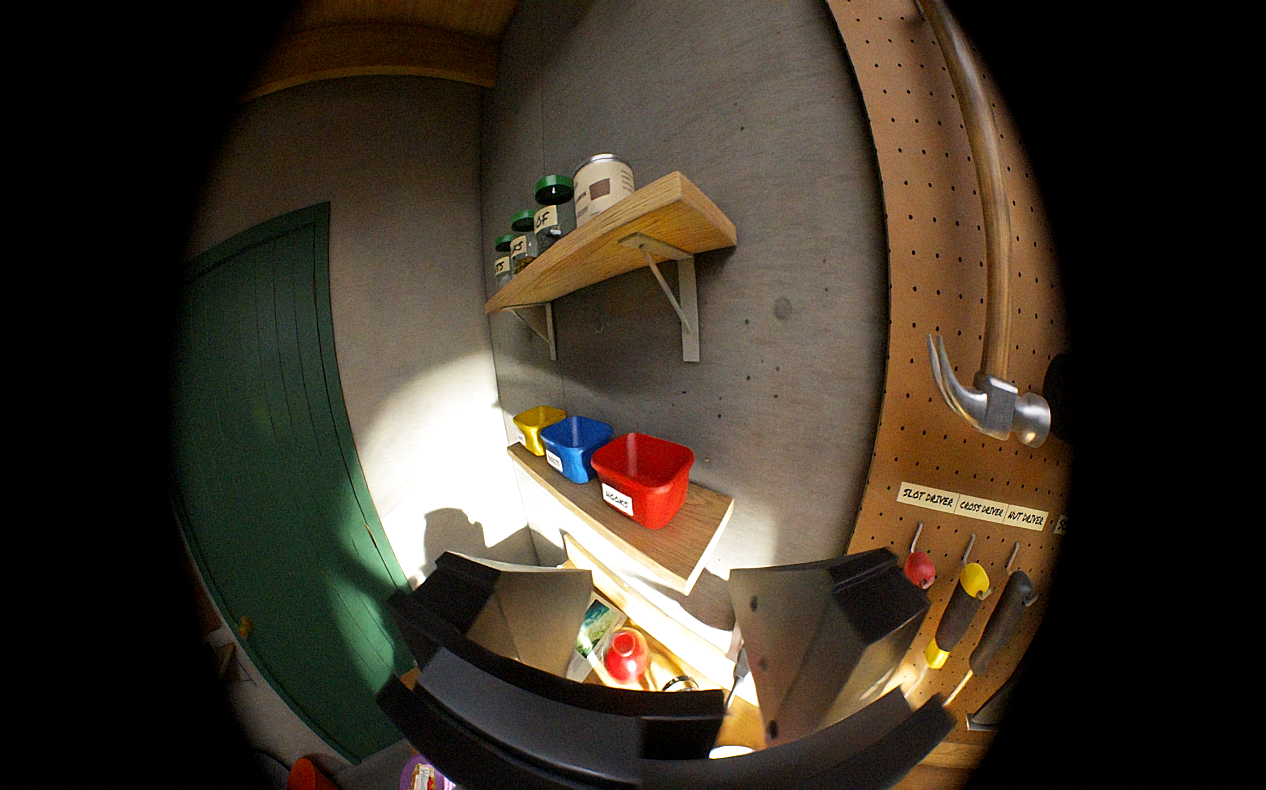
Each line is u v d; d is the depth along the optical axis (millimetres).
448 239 719
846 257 148
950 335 73
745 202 206
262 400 228
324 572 396
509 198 579
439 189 643
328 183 302
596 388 464
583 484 378
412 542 706
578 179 218
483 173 715
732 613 334
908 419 116
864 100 70
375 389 588
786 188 170
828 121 114
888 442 133
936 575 86
